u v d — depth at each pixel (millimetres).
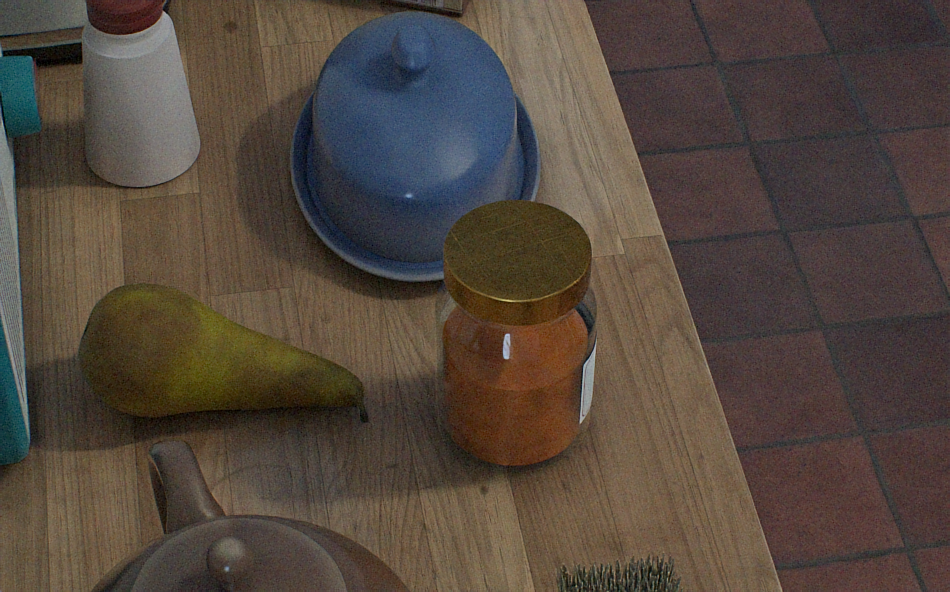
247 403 938
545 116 1110
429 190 990
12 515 908
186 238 1038
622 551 898
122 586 738
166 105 1041
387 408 957
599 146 1092
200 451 937
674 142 2498
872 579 2023
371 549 897
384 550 897
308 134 1083
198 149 1082
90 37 1022
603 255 1032
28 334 989
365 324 996
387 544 899
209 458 934
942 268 2344
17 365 908
